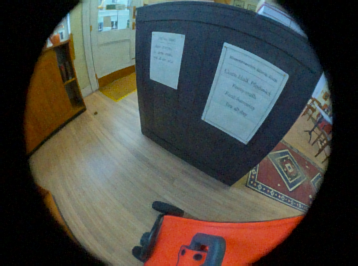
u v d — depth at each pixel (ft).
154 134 3.437
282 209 2.063
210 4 0.971
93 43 3.943
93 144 3.208
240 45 1.145
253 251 0.291
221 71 1.505
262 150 1.747
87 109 4.378
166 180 2.841
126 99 5.180
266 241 0.302
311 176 2.763
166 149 3.518
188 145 2.851
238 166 2.288
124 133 3.754
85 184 2.240
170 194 2.580
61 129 3.291
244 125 1.741
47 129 2.584
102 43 4.393
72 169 2.394
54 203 1.301
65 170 2.277
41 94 1.983
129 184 2.593
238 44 1.152
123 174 2.754
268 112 1.381
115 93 5.470
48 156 2.311
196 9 1.107
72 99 4.358
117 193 2.346
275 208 2.152
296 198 2.200
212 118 2.044
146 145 3.548
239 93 1.527
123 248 1.366
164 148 3.553
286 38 0.708
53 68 2.063
